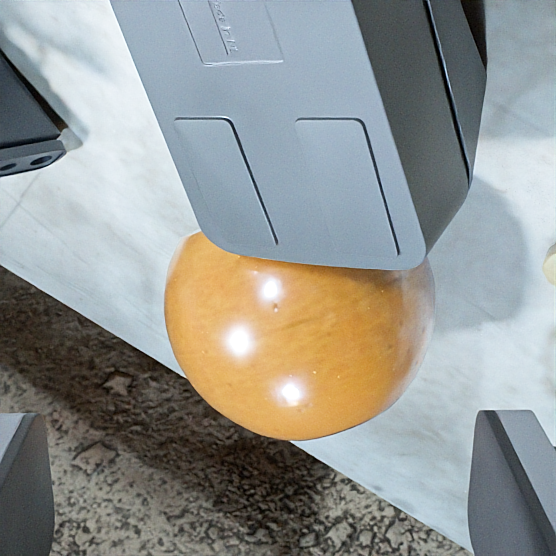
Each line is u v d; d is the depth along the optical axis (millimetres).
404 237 187
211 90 182
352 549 894
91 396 921
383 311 228
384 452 376
